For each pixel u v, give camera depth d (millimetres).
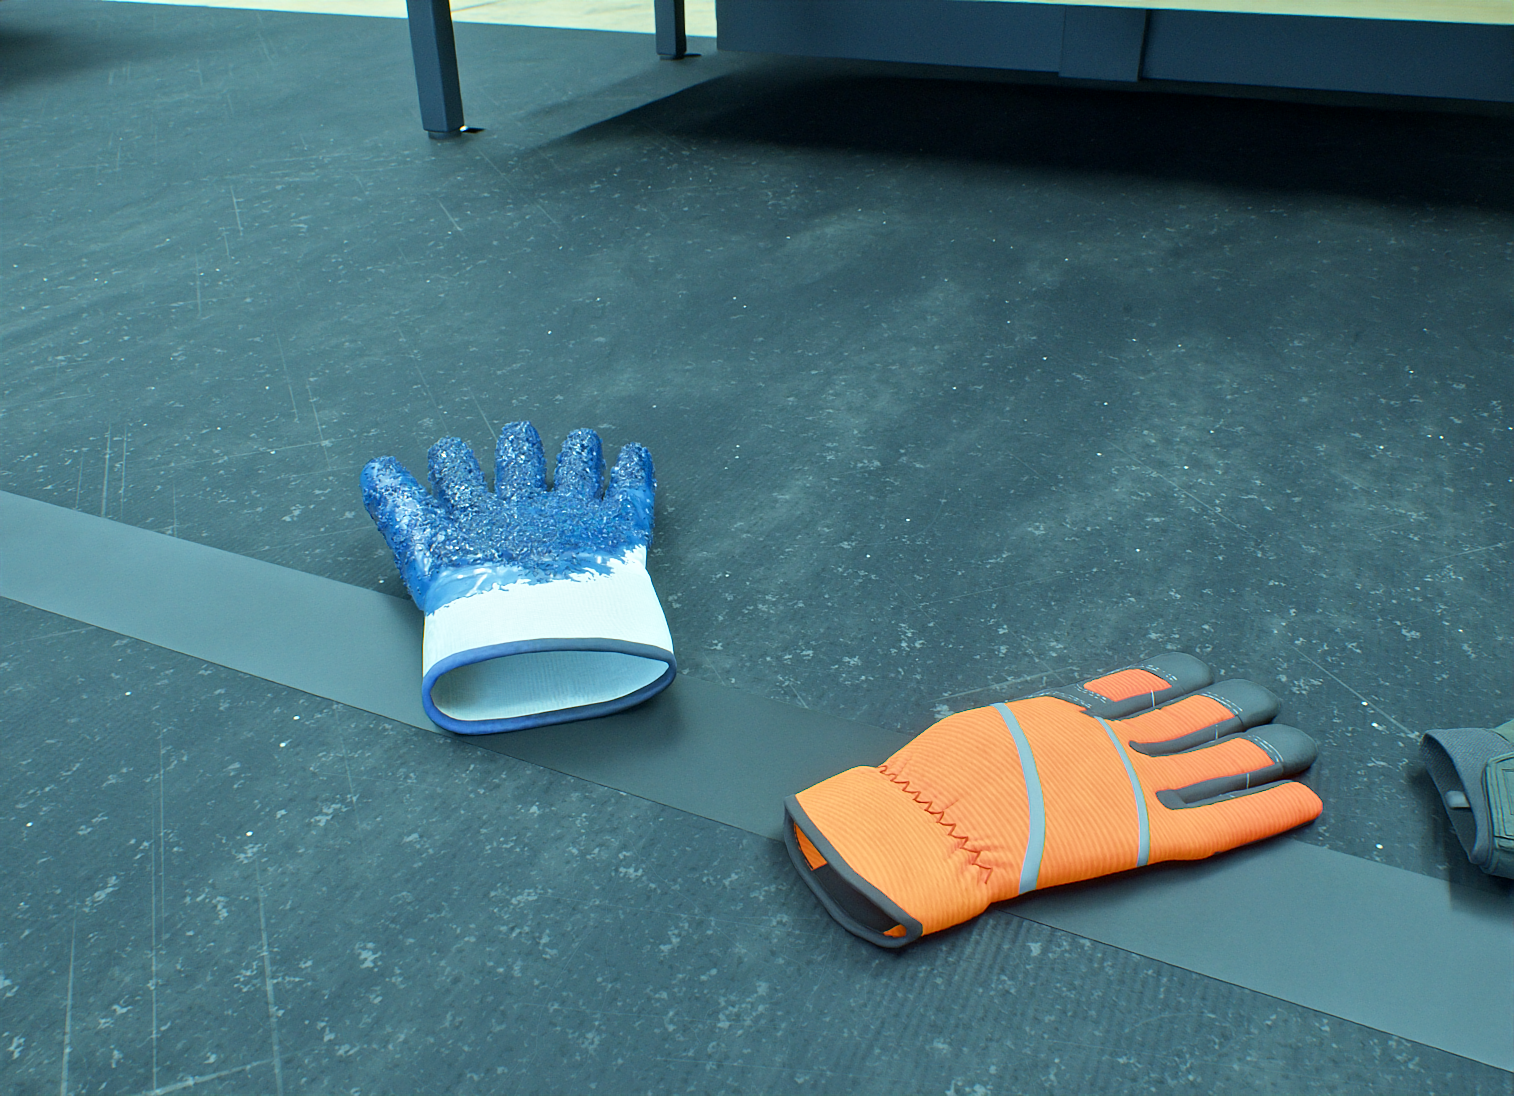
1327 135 1615
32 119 1789
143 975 468
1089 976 464
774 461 829
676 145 1606
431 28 1581
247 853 522
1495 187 1392
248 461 838
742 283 1139
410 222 1319
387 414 900
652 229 1287
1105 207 1339
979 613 671
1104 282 1131
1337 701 603
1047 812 499
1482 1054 433
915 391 925
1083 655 637
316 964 472
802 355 988
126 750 581
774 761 569
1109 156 1531
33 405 921
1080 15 1930
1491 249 1202
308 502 787
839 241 1245
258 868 515
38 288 1149
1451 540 732
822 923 487
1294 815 519
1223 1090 422
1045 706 557
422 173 1496
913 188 1414
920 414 890
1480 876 505
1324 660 632
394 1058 436
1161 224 1283
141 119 1780
